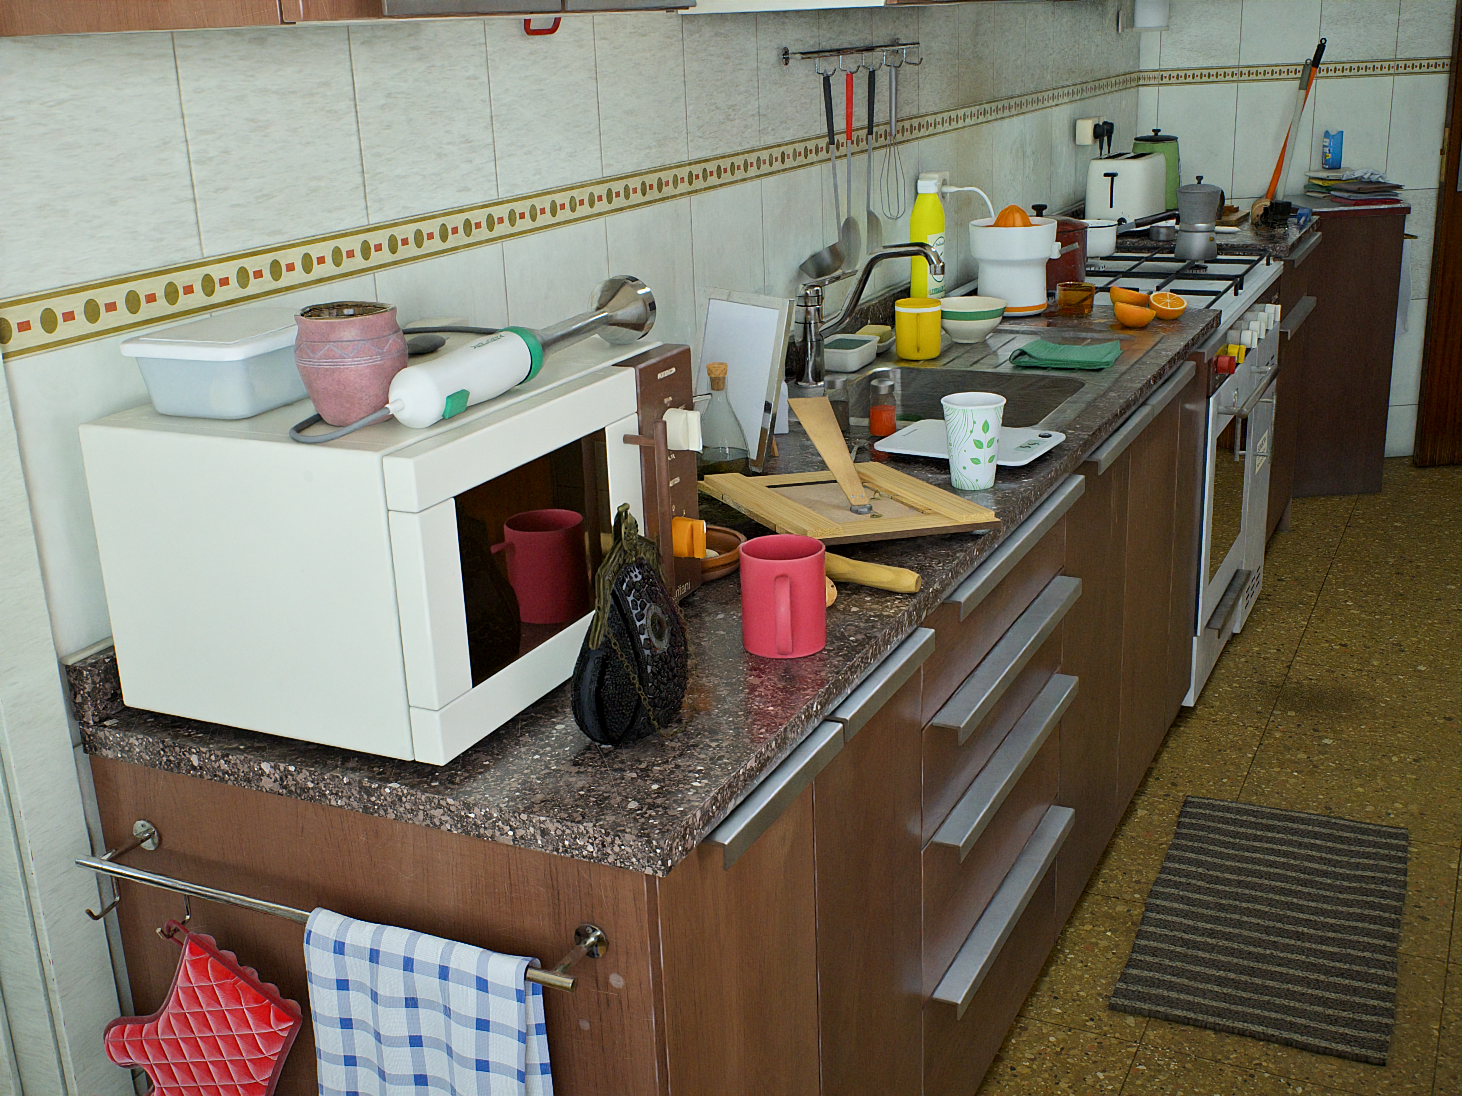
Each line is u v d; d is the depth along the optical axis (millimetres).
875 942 1716
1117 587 2634
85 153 1397
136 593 1389
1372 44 4977
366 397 1295
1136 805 3131
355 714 1318
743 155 2545
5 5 1256
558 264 2095
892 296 3130
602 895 1239
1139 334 2927
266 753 1365
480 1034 1238
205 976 1335
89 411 1430
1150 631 2930
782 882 1463
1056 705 2207
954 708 1849
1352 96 5020
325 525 1272
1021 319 3124
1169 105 4966
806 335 2580
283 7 1147
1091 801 2623
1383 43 4980
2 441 1335
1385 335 4875
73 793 1442
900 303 2839
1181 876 2855
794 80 2690
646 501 1555
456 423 1317
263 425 1330
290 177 1629
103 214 1422
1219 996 2512
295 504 1279
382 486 1238
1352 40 4967
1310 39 4952
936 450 2151
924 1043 1917
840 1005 1637
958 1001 1916
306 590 1301
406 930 1259
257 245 1597
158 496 1342
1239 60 4948
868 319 3028
